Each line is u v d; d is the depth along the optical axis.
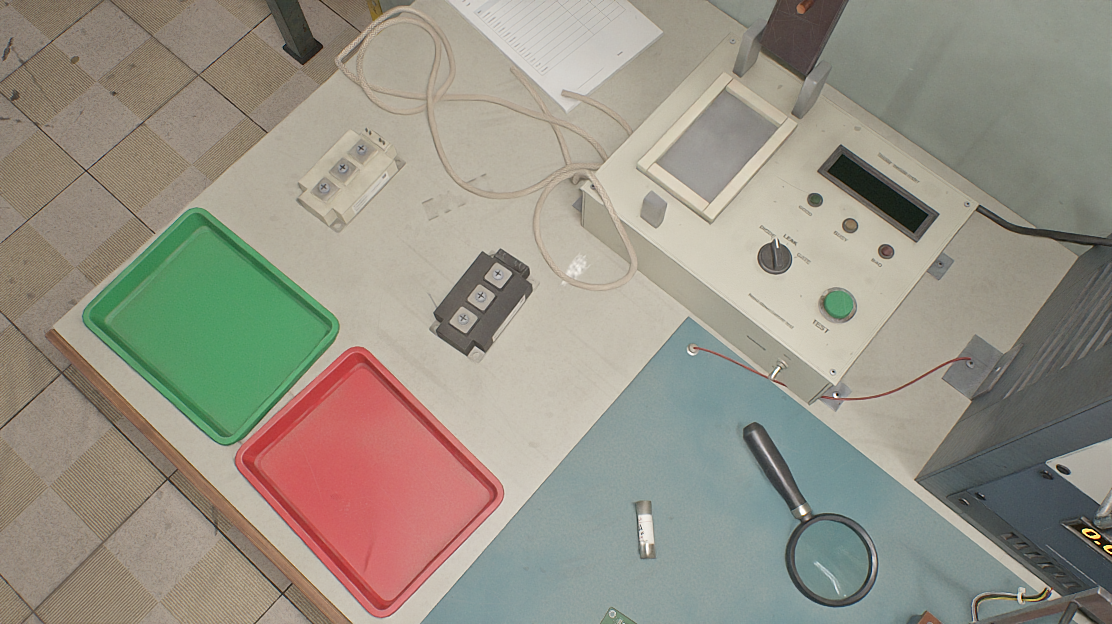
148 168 1.852
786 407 0.863
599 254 0.919
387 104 0.978
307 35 1.891
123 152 1.864
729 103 0.875
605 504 0.833
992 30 0.787
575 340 0.888
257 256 0.886
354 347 0.855
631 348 0.885
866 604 0.804
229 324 0.891
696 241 0.831
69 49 1.948
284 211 0.935
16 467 1.648
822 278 0.818
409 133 0.966
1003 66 0.807
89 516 1.618
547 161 0.954
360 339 0.889
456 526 0.826
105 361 0.881
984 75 0.830
